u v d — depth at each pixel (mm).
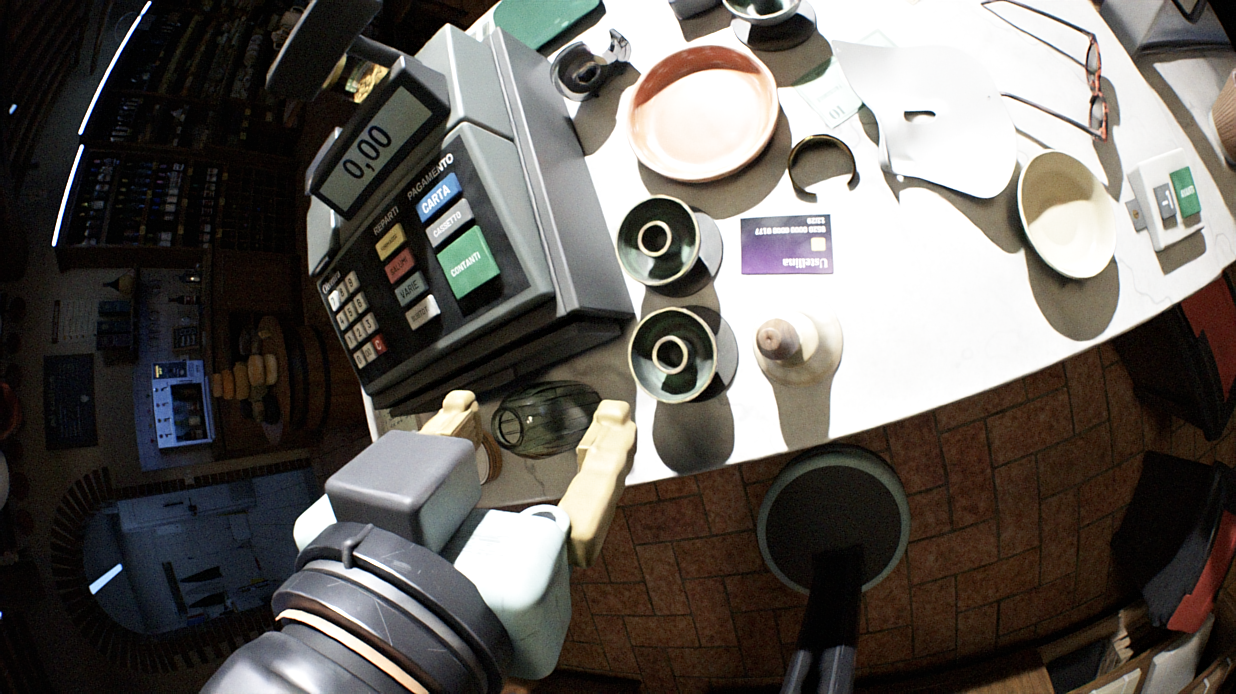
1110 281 185
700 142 382
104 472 1566
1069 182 193
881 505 900
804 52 323
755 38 342
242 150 2699
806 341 302
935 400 293
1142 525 455
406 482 99
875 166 306
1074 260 202
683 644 1420
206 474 2335
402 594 84
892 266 308
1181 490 313
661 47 402
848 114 311
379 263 416
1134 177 140
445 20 1721
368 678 67
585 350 476
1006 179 217
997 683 628
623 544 1540
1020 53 197
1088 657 491
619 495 178
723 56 352
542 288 344
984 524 880
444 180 339
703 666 1377
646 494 1480
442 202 348
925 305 295
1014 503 828
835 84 312
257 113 2950
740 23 347
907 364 306
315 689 57
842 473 955
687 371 388
